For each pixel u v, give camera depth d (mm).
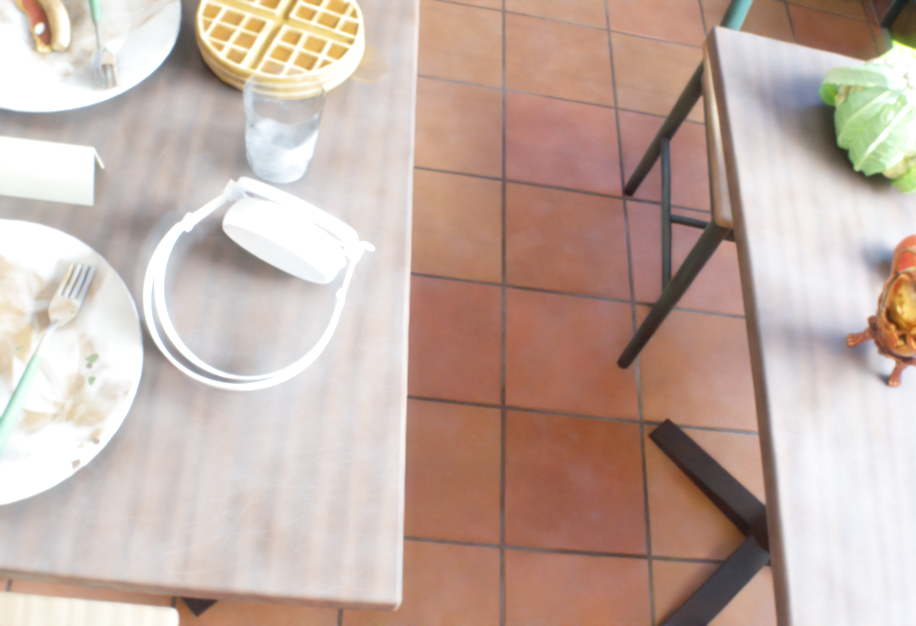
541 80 2197
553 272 1932
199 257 917
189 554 776
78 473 790
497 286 1892
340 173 999
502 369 1801
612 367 1848
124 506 784
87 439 785
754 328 1012
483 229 1951
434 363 1778
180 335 873
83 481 787
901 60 1128
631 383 1838
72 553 755
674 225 2056
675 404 1834
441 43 2195
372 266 950
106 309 851
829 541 895
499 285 1894
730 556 1650
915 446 969
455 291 1865
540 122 2129
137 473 800
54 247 869
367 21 1119
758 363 991
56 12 1005
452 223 1944
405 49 1107
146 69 991
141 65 996
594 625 1587
